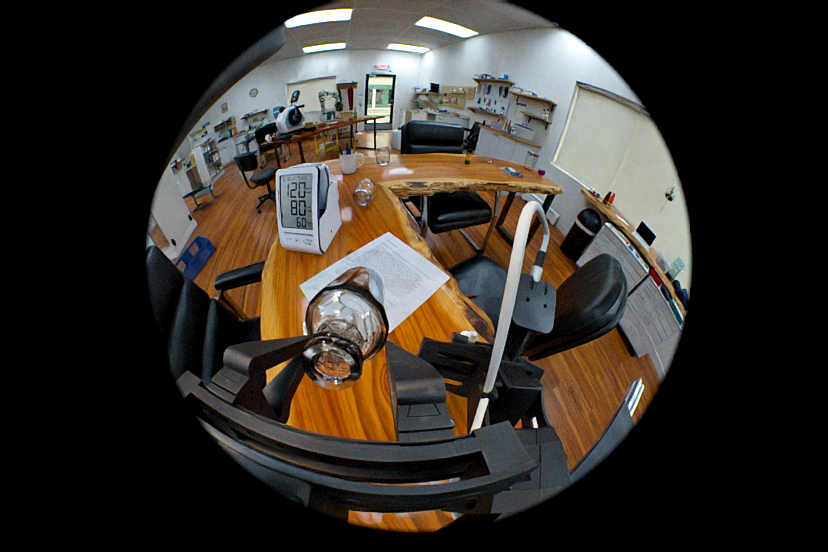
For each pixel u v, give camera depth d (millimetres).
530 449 54
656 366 683
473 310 399
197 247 1185
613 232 1117
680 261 579
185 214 1221
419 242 518
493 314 728
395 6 999
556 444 53
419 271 442
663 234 778
